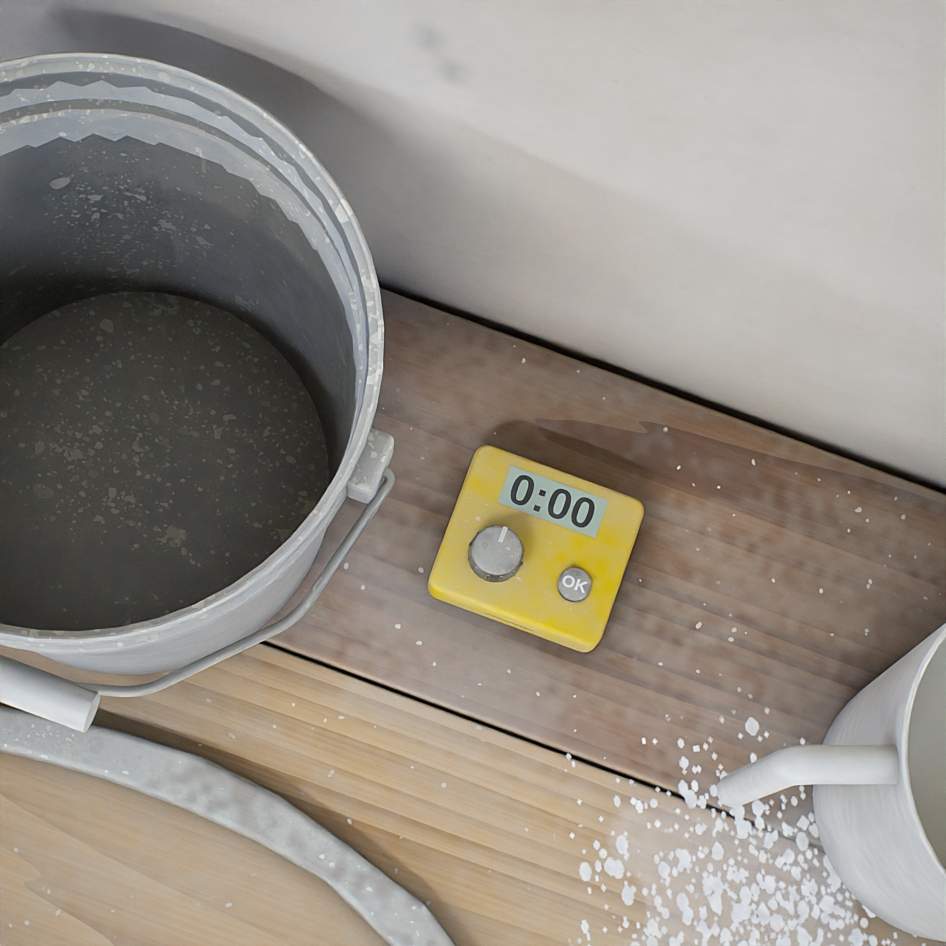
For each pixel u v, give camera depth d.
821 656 0.880
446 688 0.866
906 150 0.624
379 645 0.868
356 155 0.786
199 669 0.705
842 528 0.894
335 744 0.857
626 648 0.875
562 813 0.856
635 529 0.863
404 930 0.829
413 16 0.656
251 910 0.838
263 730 0.856
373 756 0.857
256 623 0.832
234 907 0.838
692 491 0.894
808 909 0.853
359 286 0.702
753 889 0.853
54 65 0.707
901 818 0.704
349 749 0.857
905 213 0.665
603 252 0.790
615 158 0.704
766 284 0.763
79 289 0.883
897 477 0.902
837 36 0.574
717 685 0.874
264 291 0.844
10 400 0.881
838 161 0.647
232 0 0.693
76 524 0.870
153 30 0.741
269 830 0.835
